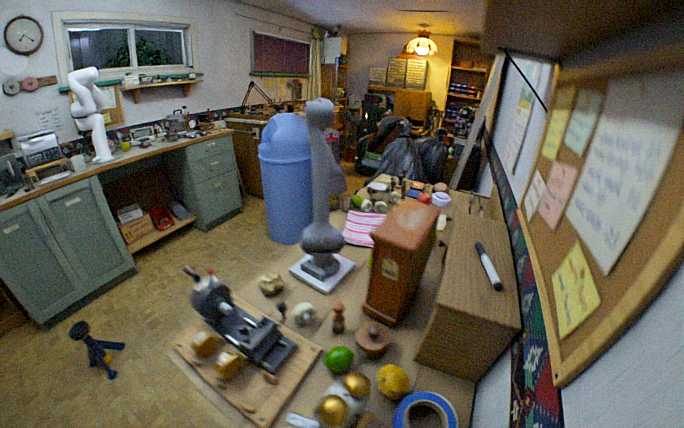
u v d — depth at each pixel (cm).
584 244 22.4
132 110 155.4
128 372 85.4
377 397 40.5
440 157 192.2
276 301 60.6
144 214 165.3
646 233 13.0
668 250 10.2
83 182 101.4
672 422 5.8
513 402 26.0
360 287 67.8
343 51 345.5
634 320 12.3
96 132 106.8
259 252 188.3
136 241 158.4
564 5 17.6
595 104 24.1
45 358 71.4
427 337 42.7
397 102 371.4
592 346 15.2
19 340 71.0
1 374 50.4
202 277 155.9
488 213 86.1
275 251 191.5
